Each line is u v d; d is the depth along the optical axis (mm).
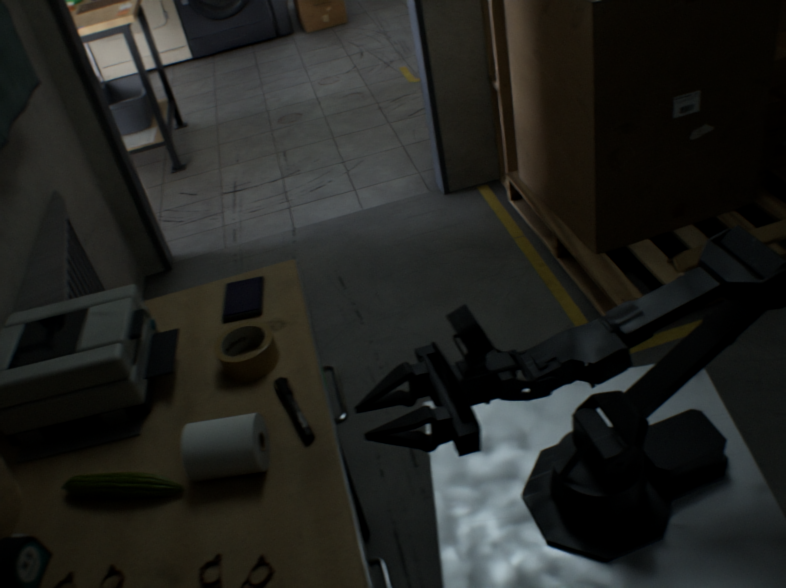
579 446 974
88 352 1079
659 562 914
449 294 2712
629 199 2423
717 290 816
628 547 929
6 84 1743
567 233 2660
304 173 3719
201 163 4044
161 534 951
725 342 873
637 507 947
